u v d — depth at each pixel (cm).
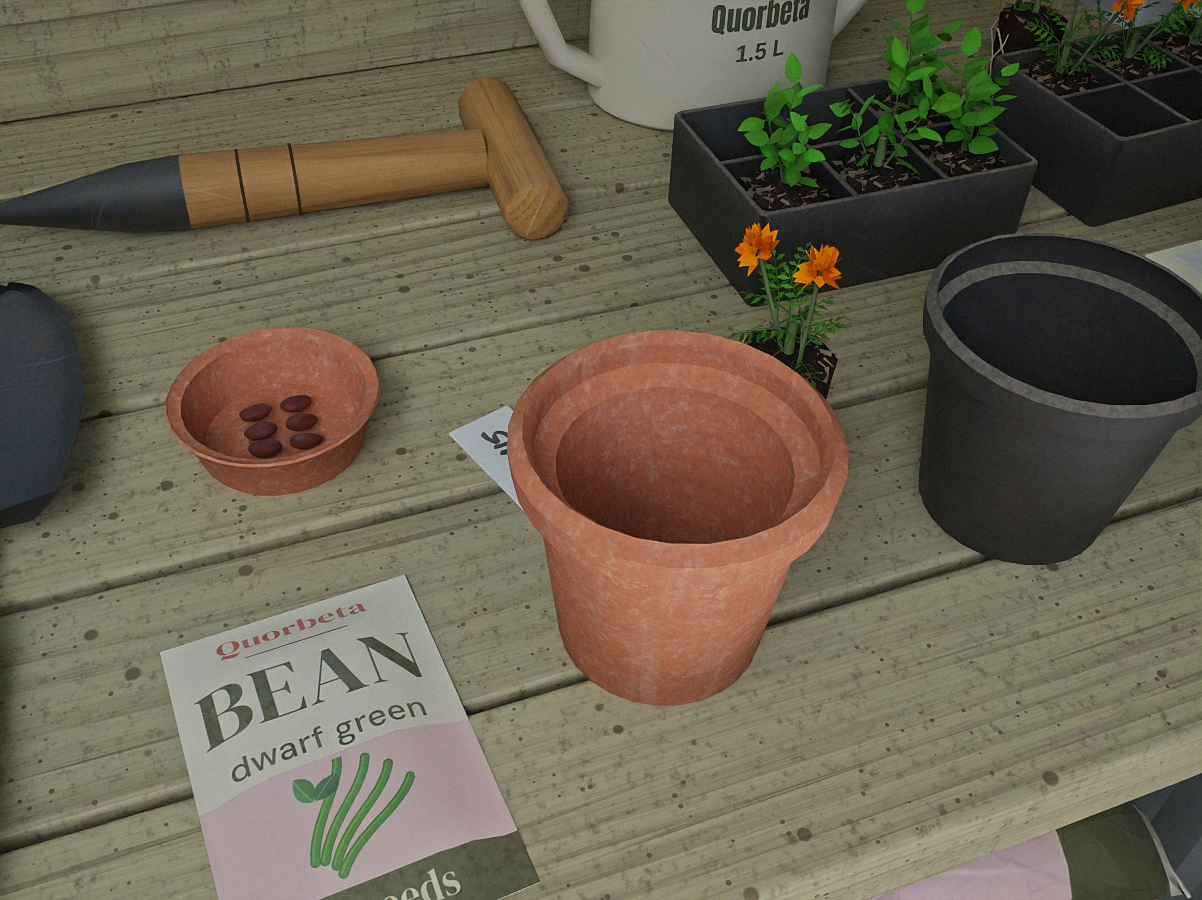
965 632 40.8
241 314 52.8
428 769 35.7
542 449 35.4
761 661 39.7
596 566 32.0
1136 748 37.6
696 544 31.1
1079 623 41.2
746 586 33.7
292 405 47.1
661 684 37.1
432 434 47.4
